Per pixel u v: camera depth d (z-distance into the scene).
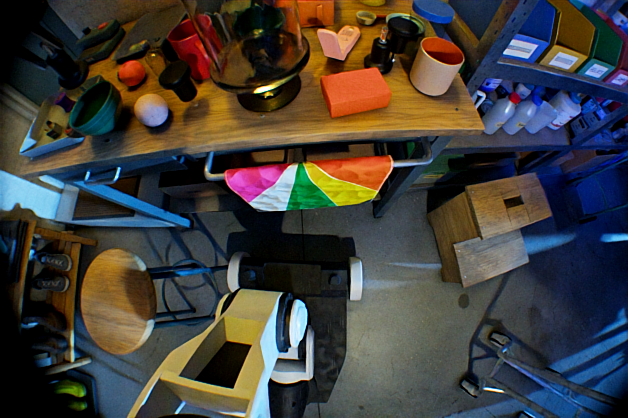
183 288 0.962
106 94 0.316
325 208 1.173
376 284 1.035
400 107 0.366
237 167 0.966
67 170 0.310
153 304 0.426
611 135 0.864
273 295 0.451
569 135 0.822
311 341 0.661
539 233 1.152
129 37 0.427
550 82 0.419
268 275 0.855
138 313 0.402
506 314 0.968
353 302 0.998
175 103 0.357
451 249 0.943
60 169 0.300
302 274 0.866
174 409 0.191
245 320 0.354
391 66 0.388
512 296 1.006
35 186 0.742
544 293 1.005
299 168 0.371
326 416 0.764
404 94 0.378
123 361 0.751
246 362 0.247
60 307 0.683
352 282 0.855
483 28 0.376
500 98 0.863
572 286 1.012
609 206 1.246
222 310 0.413
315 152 0.858
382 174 0.407
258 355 0.264
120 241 1.015
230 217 1.127
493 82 0.813
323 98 0.366
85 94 0.283
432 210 1.191
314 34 0.440
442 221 1.009
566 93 0.707
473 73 0.408
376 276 1.050
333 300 0.850
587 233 1.154
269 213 1.148
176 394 0.204
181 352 0.236
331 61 0.404
